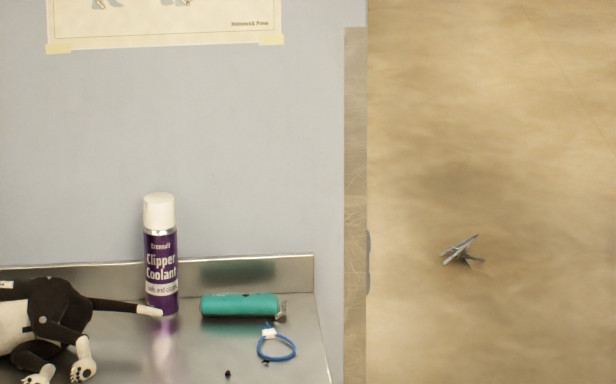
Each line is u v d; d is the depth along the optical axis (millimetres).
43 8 3497
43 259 3652
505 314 5695
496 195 6541
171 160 3612
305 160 3635
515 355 5450
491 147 6958
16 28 3504
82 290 3635
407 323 5648
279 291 3671
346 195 3663
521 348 5490
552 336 5557
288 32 3553
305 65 3576
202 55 3552
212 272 3646
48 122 3566
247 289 3664
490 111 7307
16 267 3610
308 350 3452
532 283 5891
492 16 8426
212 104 3584
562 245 6151
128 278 3635
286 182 3646
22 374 3374
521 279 5919
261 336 3506
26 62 3526
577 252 6100
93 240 3648
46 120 3565
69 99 3556
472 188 6601
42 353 3392
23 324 3386
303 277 3666
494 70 7750
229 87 3576
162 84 3563
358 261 3708
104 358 3429
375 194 6559
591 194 6541
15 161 3585
